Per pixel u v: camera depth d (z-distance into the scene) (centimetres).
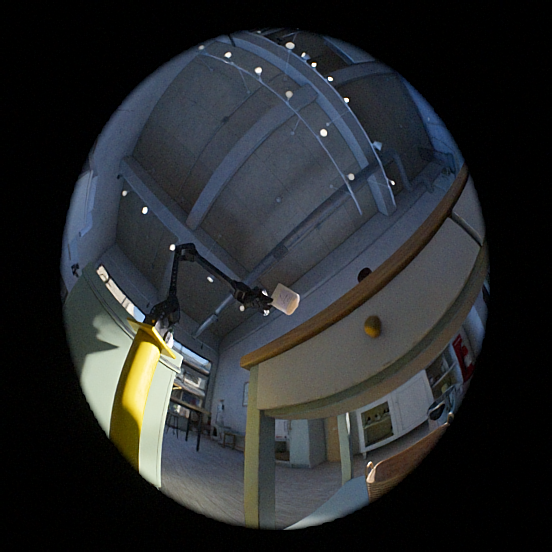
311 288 349.2
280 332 359.7
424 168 178.7
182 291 439.7
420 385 67.1
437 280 12.1
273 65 106.7
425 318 12.2
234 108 174.4
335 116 164.2
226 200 291.3
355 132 166.1
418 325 12.9
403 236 211.6
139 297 354.5
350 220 313.1
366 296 23.1
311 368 24.2
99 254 213.3
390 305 18.7
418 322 13.1
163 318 42.1
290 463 105.4
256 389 31.3
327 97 131.8
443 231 12.4
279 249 280.7
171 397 136.6
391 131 161.1
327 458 108.5
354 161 233.3
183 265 382.2
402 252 19.5
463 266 7.1
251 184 274.7
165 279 366.9
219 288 430.0
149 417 26.5
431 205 157.6
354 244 309.6
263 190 282.7
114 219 242.4
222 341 563.4
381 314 19.4
